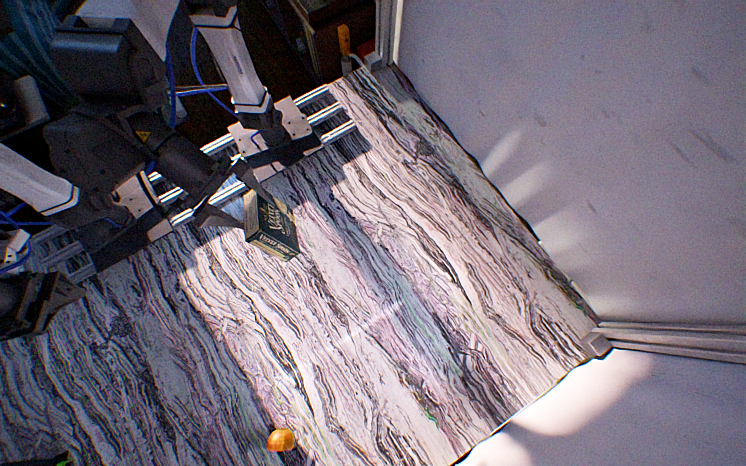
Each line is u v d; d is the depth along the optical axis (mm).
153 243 753
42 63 1548
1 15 1442
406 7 718
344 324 704
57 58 289
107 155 293
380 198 788
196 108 1825
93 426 646
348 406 659
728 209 384
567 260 705
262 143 788
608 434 468
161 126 356
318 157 819
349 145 829
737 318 442
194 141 1765
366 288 727
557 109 516
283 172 807
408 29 759
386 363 683
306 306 715
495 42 556
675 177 421
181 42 1956
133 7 308
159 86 327
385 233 763
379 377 675
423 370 679
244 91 597
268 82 1878
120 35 292
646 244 508
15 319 411
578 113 491
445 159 819
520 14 485
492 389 670
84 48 287
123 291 722
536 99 545
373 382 672
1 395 661
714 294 459
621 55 395
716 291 455
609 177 508
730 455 342
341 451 636
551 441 525
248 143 788
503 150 691
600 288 667
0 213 494
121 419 650
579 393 601
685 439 389
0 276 442
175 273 734
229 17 480
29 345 688
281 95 1853
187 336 695
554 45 469
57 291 478
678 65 352
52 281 464
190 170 369
